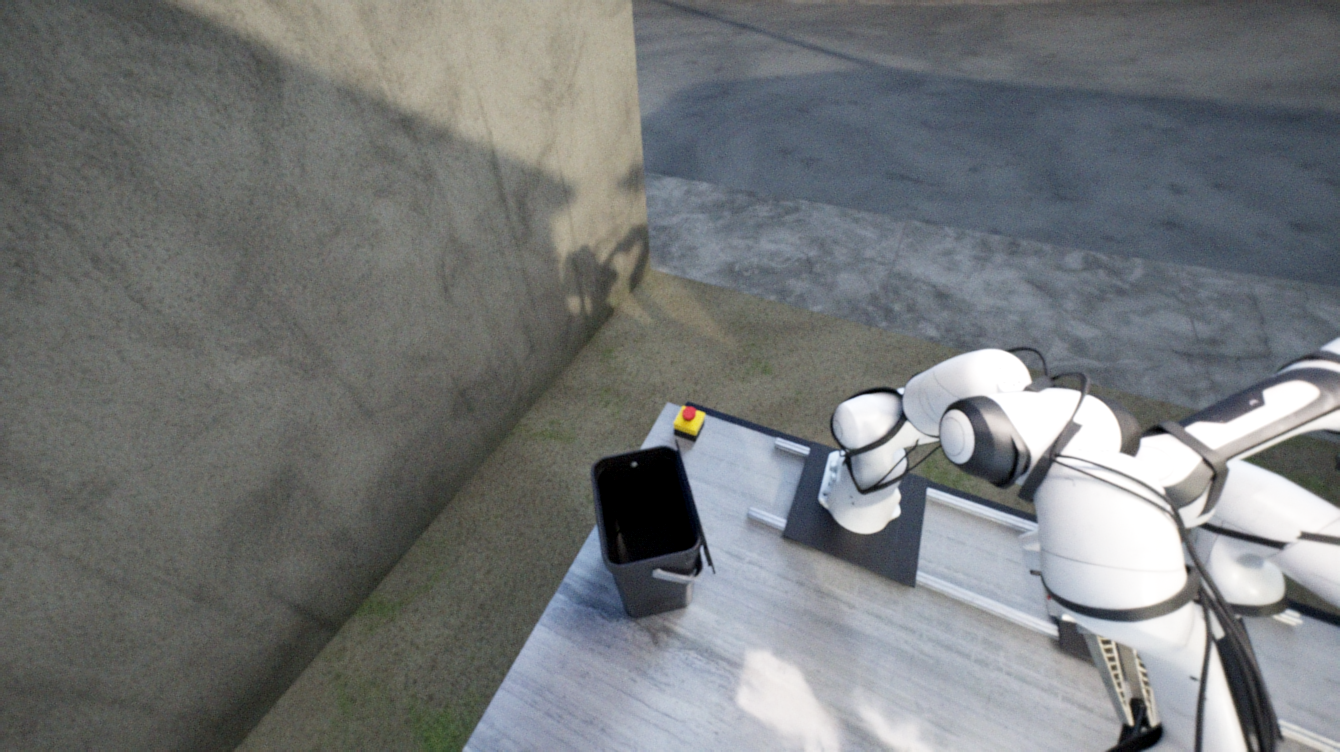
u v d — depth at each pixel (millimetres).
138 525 1221
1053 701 934
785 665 1001
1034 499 582
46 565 1106
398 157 1521
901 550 1119
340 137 1355
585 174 2399
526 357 2422
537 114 1991
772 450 1361
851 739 912
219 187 1156
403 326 1726
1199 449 639
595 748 928
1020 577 1086
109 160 999
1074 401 605
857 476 1064
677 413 1474
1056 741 895
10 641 1099
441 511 2197
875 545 1131
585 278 2681
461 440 2177
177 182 1092
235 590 1478
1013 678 961
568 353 2757
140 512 1216
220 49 1092
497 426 2379
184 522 1304
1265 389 639
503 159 1904
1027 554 1119
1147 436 680
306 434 1525
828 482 1241
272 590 1583
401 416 1838
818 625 1048
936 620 1038
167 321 1147
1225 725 520
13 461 1015
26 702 1156
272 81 1186
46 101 918
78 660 1210
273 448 1447
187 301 1167
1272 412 625
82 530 1136
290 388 1439
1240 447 626
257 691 1650
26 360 987
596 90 2277
